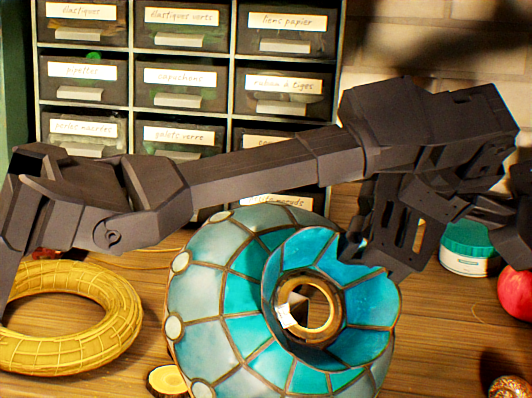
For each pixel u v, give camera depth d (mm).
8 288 730
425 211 824
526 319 1127
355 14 1422
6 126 1417
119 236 696
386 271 899
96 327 1091
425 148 730
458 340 1111
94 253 1312
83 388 1048
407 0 1396
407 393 1027
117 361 1090
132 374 1068
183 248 981
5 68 1391
